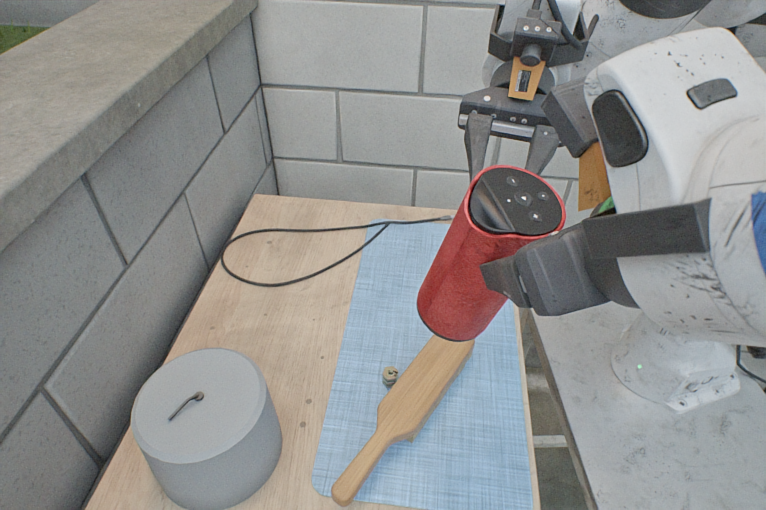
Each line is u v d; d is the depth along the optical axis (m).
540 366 1.818
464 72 1.135
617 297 0.246
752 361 1.663
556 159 1.253
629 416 0.866
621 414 0.869
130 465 0.673
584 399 0.890
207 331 0.846
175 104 0.825
